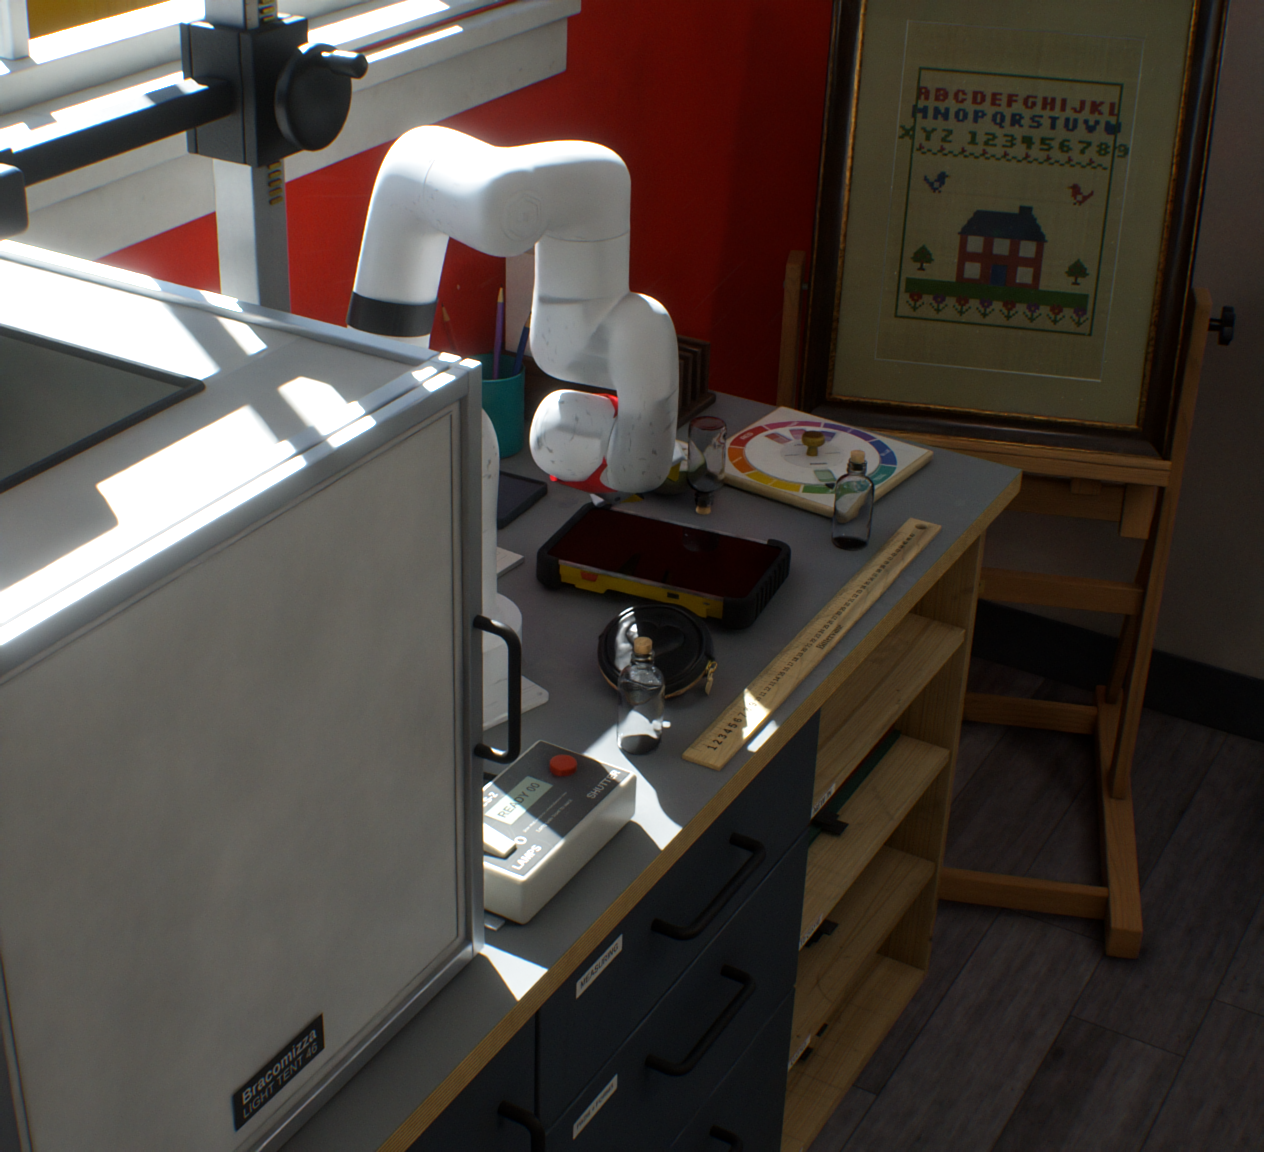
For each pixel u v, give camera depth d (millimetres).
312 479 1115
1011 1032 2594
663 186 2614
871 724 2121
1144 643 2835
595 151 1608
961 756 3164
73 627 968
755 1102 1995
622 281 1656
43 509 1063
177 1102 1166
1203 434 3072
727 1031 1862
